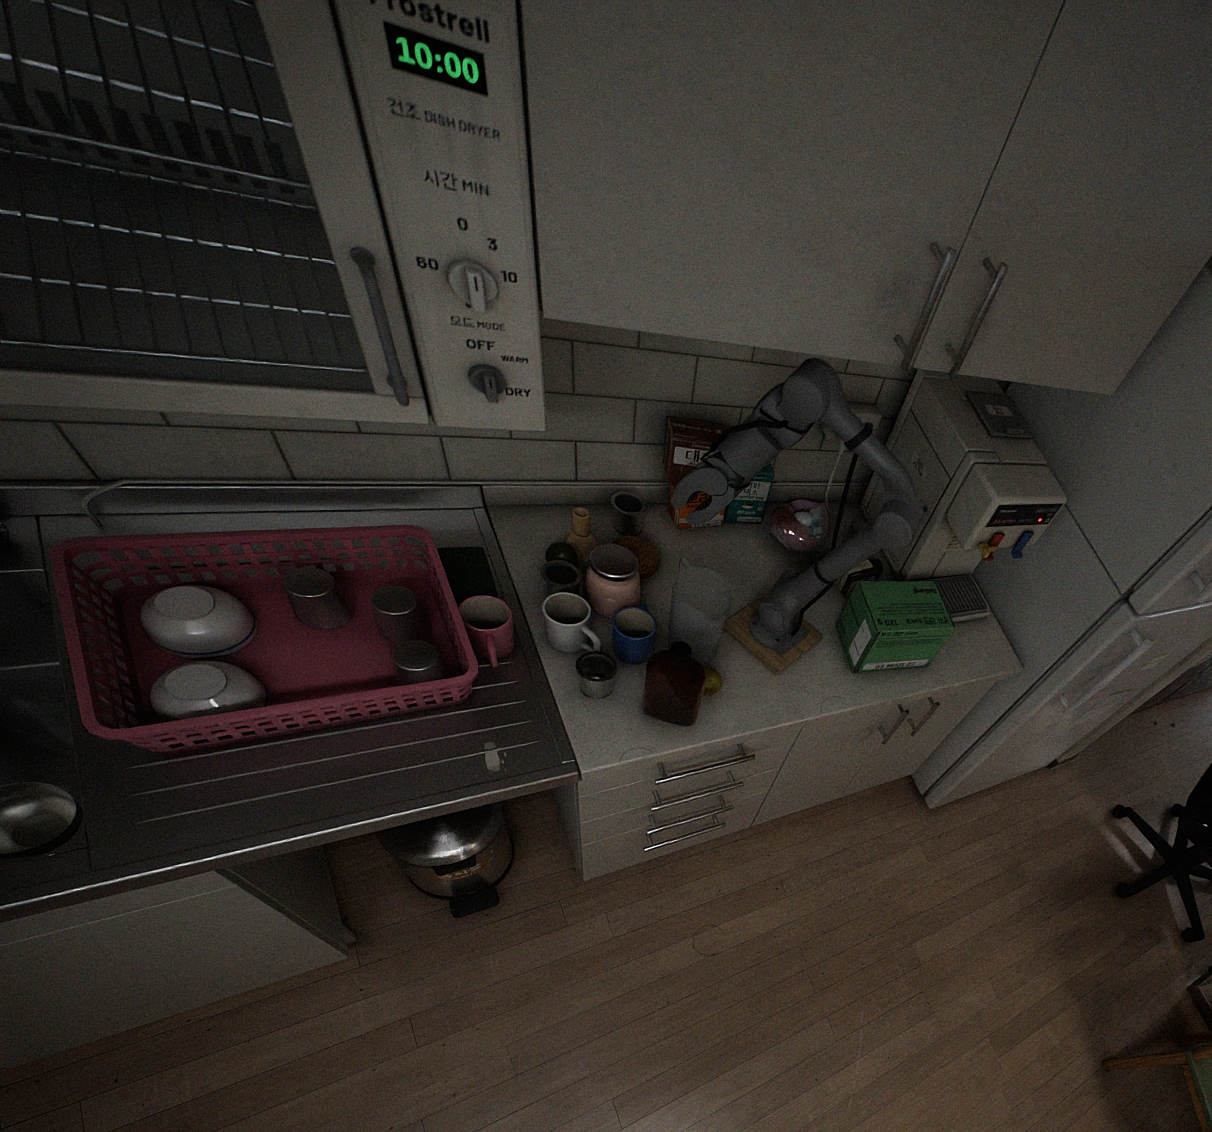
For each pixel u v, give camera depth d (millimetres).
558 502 1275
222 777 868
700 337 807
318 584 958
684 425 1218
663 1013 1704
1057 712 1895
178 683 845
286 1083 1340
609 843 1515
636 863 1736
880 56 643
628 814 1415
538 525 1242
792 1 578
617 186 636
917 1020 2009
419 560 1114
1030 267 943
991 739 1939
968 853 2370
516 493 1215
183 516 982
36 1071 1201
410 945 1528
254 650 946
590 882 1760
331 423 980
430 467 1108
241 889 975
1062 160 824
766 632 1336
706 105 614
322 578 964
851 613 1390
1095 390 1262
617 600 1182
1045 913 2410
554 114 571
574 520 1176
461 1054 1485
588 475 1264
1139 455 1323
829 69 633
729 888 1923
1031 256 927
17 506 882
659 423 1237
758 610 1263
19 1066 1195
